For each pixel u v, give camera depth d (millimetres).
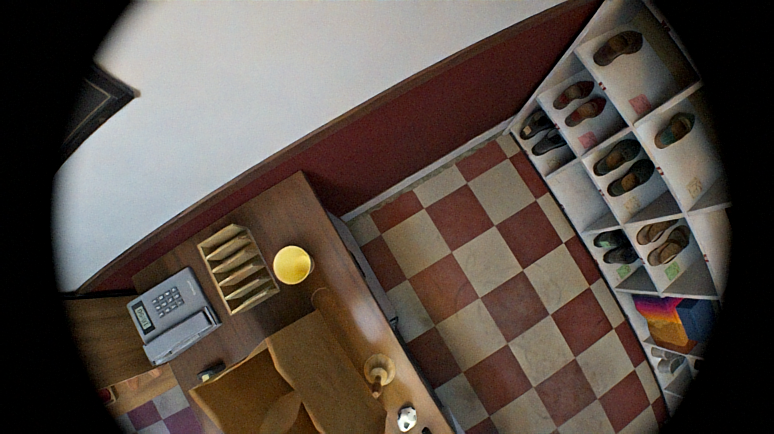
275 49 430
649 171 1219
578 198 1610
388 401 744
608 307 1638
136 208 563
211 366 764
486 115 1368
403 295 1678
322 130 698
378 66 610
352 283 787
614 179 1271
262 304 785
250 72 442
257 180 761
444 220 1731
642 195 1258
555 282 1667
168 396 1619
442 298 1671
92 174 412
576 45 978
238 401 533
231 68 415
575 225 1592
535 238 1704
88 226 506
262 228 813
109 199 488
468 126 1373
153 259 804
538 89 1294
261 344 479
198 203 678
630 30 964
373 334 768
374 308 777
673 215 963
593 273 1668
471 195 1747
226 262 717
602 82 970
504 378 1602
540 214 1723
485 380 1603
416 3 496
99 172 420
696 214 862
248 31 375
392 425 735
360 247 1720
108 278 730
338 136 790
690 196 907
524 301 1657
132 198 529
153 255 783
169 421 1597
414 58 652
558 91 1334
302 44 450
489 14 636
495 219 1725
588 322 1630
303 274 772
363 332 770
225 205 781
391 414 739
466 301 1665
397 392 747
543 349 1617
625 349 1601
